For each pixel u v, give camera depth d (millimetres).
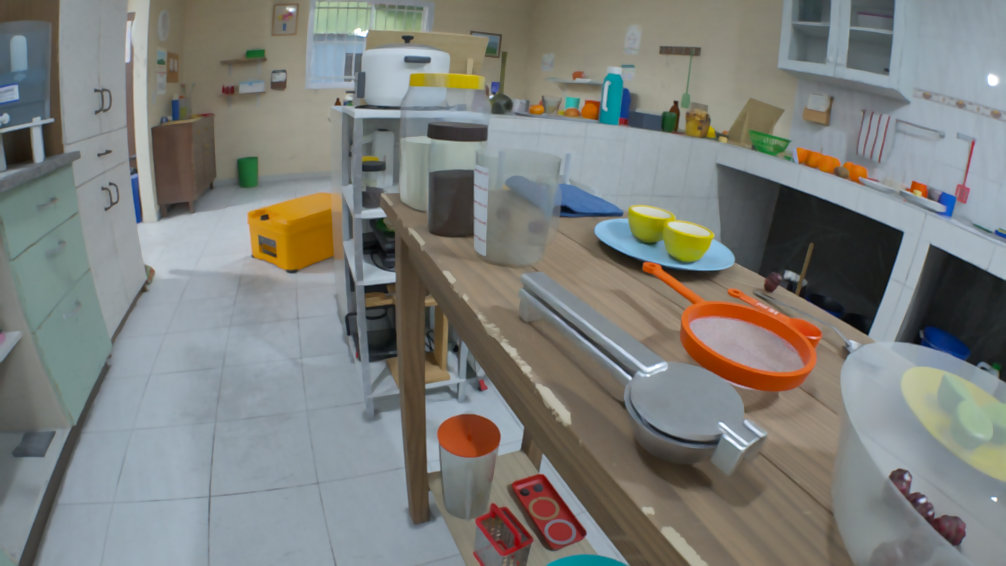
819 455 234
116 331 1525
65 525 684
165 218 3076
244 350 1617
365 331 1256
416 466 944
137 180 2861
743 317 359
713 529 188
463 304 406
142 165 2755
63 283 959
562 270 488
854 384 311
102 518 759
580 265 507
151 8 2310
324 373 1567
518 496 947
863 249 1997
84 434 988
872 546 162
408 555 939
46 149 973
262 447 1177
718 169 2164
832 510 190
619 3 3514
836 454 233
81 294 1083
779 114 2281
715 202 2251
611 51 3747
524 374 308
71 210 1020
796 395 297
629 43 3514
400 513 1056
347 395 1473
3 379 724
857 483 207
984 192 1284
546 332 362
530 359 324
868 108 1814
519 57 5079
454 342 1763
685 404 226
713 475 224
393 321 1712
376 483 1139
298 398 1416
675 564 179
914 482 198
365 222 1507
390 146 1309
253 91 3792
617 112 1825
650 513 200
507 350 333
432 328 1752
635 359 260
